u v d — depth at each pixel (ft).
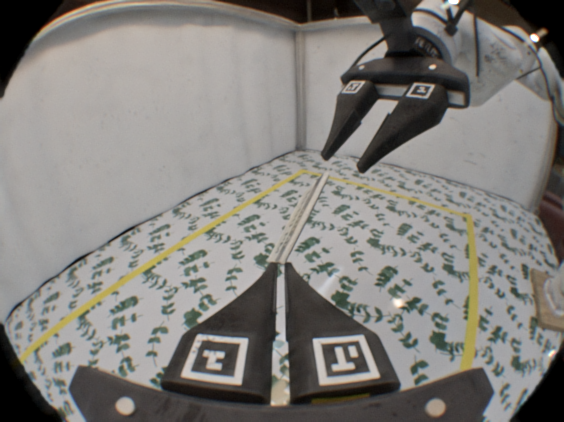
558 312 0.503
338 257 1.420
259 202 2.110
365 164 0.480
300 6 5.350
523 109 1.416
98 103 1.224
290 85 3.045
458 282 1.114
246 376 0.170
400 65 0.497
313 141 3.564
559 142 6.943
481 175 2.174
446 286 1.107
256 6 4.264
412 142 2.616
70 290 1.085
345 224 1.741
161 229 1.764
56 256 1.189
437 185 2.345
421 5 0.501
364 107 0.589
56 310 0.902
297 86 3.106
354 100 0.576
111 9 0.831
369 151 0.474
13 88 0.401
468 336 0.794
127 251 1.503
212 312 1.077
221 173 2.557
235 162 2.642
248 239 1.624
